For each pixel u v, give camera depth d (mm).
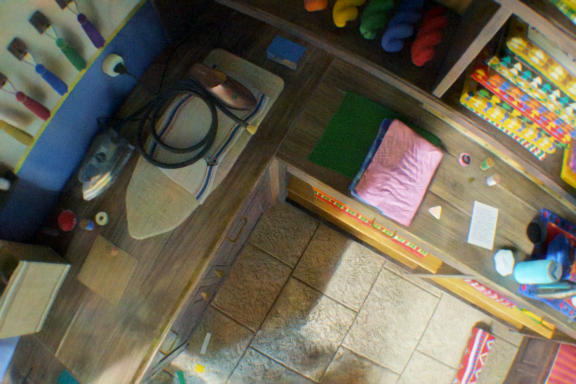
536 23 377
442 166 1075
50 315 923
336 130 1099
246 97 1008
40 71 672
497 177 1022
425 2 757
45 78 701
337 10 696
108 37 893
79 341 907
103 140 946
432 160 1054
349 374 1669
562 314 940
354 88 1142
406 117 1118
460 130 1105
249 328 1735
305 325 1740
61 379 943
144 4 953
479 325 1733
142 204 955
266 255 1835
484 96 613
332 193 1153
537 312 1034
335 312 1760
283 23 731
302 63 1165
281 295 1780
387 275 1813
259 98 1045
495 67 537
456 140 1101
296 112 1114
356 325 1741
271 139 1089
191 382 1643
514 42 468
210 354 1688
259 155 1074
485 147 1094
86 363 889
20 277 734
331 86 1145
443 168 1074
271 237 1860
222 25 1207
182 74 1149
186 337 1484
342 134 1096
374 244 1743
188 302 1077
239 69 1074
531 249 1004
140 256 986
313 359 1691
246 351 1699
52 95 805
